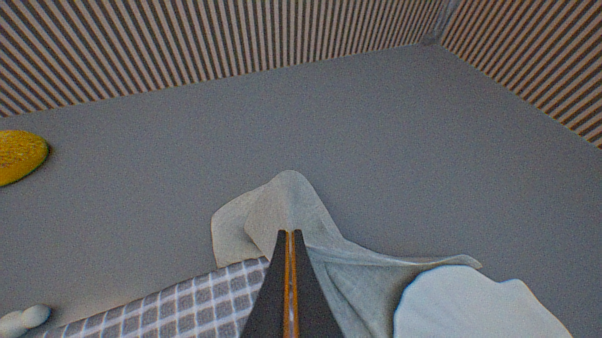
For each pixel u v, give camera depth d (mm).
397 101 376
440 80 419
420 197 269
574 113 343
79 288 200
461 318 190
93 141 300
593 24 303
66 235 227
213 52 360
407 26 461
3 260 211
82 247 221
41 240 223
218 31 340
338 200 262
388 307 197
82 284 202
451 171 294
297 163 292
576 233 250
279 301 65
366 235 239
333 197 264
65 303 193
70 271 208
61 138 301
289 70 419
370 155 305
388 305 199
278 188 172
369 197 266
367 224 246
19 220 234
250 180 274
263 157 295
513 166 303
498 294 194
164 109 342
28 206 243
